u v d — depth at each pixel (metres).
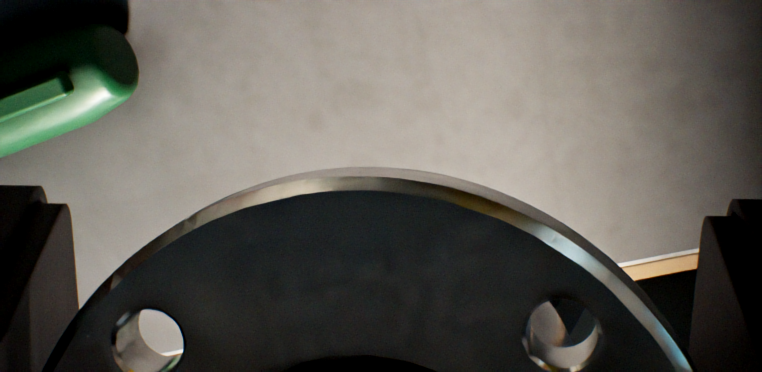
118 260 0.249
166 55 0.235
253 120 0.234
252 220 0.106
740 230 0.121
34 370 0.116
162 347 0.252
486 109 0.222
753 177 0.213
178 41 0.234
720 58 0.210
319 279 0.106
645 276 0.228
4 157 0.250
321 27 0.226
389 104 0.226
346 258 0.105
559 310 0.487
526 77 0.219
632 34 0.212
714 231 0.121
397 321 0.105
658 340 0.103
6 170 0.250
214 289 0.107
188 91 0.236
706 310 0.124
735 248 0.119
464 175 0.226
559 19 0.215
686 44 0.210
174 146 0.240
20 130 0.232
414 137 0.227
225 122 0.236
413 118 0.226
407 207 0.104
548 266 0.104
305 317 0.106
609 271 0.104
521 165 0.223
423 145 0.227
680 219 0.218
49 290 0.120
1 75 0.230
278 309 0.106
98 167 0.245
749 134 0.211
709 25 0.209
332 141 0.231
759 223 0.119
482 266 0.104
